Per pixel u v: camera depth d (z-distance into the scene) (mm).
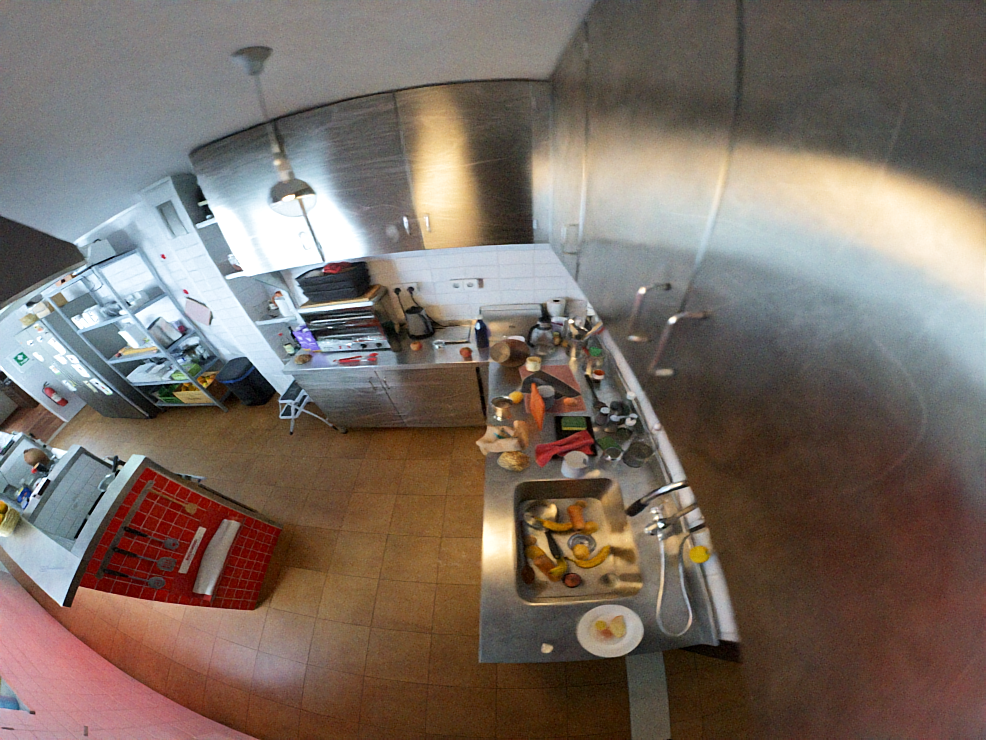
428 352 1762
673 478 933
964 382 61
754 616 170
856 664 63
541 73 630
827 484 142
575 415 1295
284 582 1408
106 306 1745
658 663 982
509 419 1300
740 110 138
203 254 1458
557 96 637
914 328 85
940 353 73
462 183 1047
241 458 2203
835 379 141
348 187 1032
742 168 172
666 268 347
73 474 874
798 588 140
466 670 1047
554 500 1189
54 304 1392
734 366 246
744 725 559
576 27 311
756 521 205
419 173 1004
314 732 672
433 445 2269
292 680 918
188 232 1315
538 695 919
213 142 766
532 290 1805
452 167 988
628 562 843
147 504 869
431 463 2136
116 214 1254
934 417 77
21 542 448
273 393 2865
